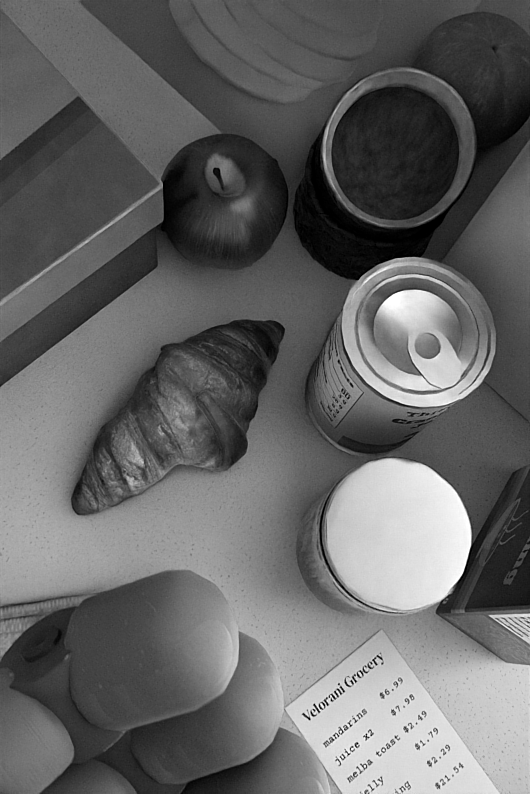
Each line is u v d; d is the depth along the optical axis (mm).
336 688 422
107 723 80
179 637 76
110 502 422
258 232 435
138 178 393
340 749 414
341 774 410
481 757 420
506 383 465
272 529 444
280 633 428
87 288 433
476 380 363
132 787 90
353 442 441
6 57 406
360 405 386
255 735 86
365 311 371
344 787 408
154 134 510
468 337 373
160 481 446
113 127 508
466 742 422
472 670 433
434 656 433
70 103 402
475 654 435
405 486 362
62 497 438
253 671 88
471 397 479
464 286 380
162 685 76
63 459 444
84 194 388
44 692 79
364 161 479
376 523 356
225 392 415
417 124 460
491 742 423
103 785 87
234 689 86
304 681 422
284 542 443
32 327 420
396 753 416
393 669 428
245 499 447
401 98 444
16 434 445
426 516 359
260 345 439
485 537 437
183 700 77
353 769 411
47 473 441
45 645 82
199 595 80
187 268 485
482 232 381
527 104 477
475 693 429
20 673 80
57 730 79
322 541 357
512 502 430
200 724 85
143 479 418
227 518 443
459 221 514
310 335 480
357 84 402
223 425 404
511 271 388
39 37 522
